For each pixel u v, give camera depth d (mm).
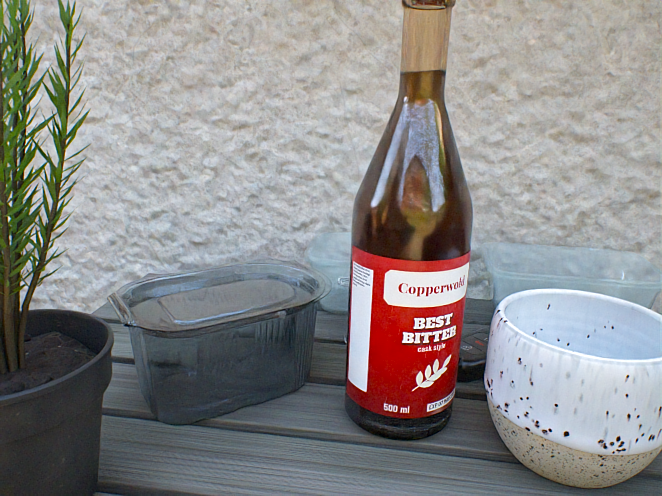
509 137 539
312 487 291
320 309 521
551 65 515
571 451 275
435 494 289
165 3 552
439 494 289
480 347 412
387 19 525
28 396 220
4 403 215
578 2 497
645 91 509
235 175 593
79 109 598
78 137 608
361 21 529
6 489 236
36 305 682
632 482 301
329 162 574
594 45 505
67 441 246
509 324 293
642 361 257
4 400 215
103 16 565
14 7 210
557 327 352
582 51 508
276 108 566
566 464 280
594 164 535
